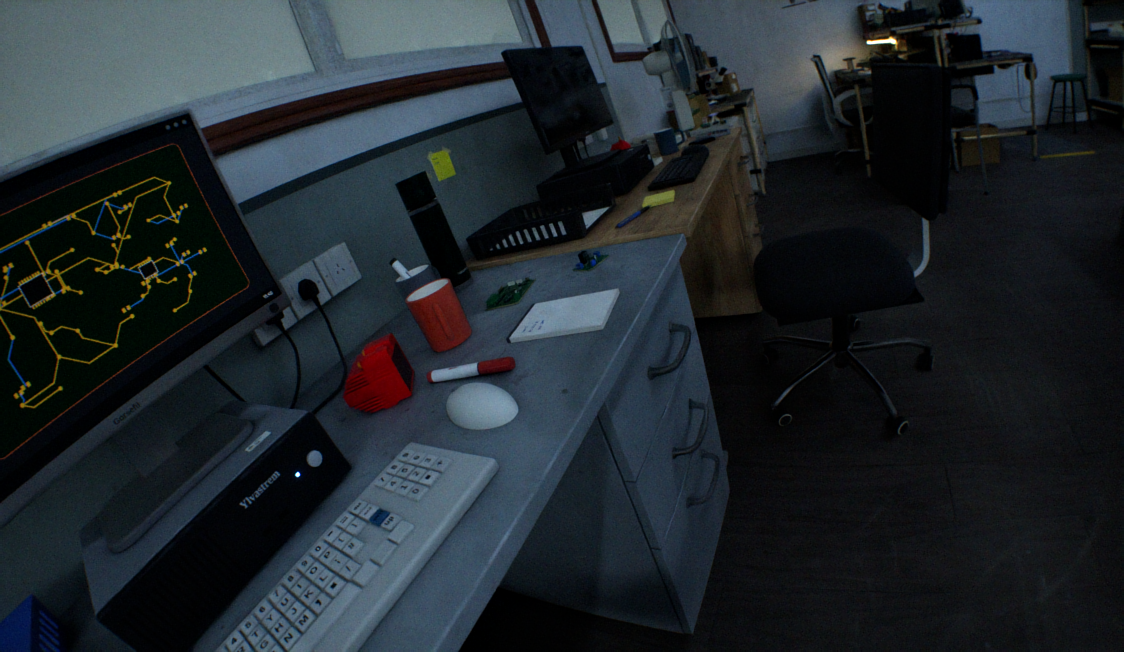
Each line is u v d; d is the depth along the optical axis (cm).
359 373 57.9
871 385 113.1
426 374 66.3
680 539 76.0
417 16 113.3
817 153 391.8
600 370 51.5
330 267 84.6
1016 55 194.1
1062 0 216.2
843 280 103.6
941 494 86.7
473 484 39.0
